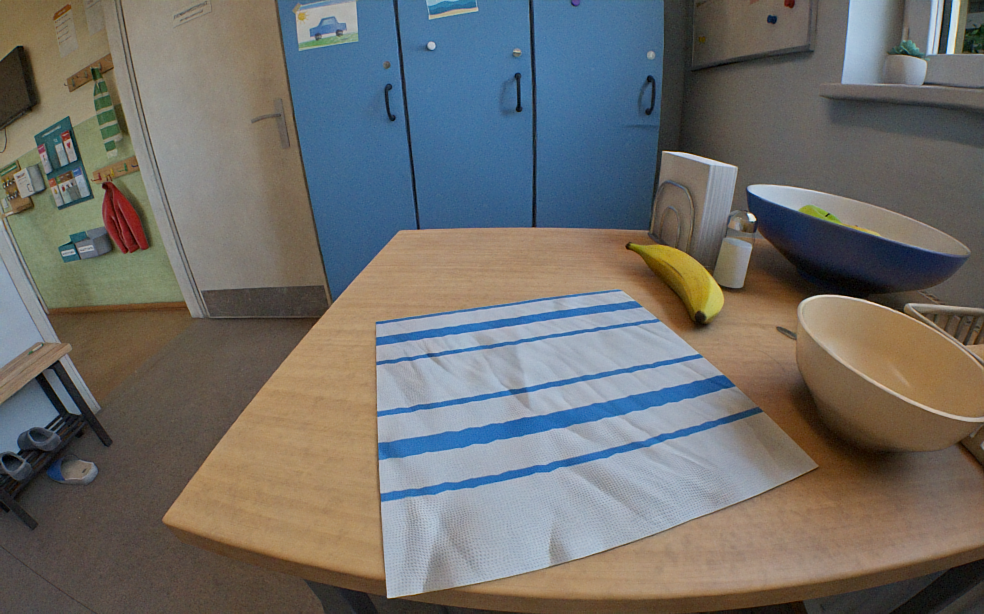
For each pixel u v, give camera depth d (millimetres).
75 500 1020
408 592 147
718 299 295
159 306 2426
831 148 587
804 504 151
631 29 854
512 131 1088
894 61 369
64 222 2172
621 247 492
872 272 262
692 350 275
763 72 767
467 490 192
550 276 419
